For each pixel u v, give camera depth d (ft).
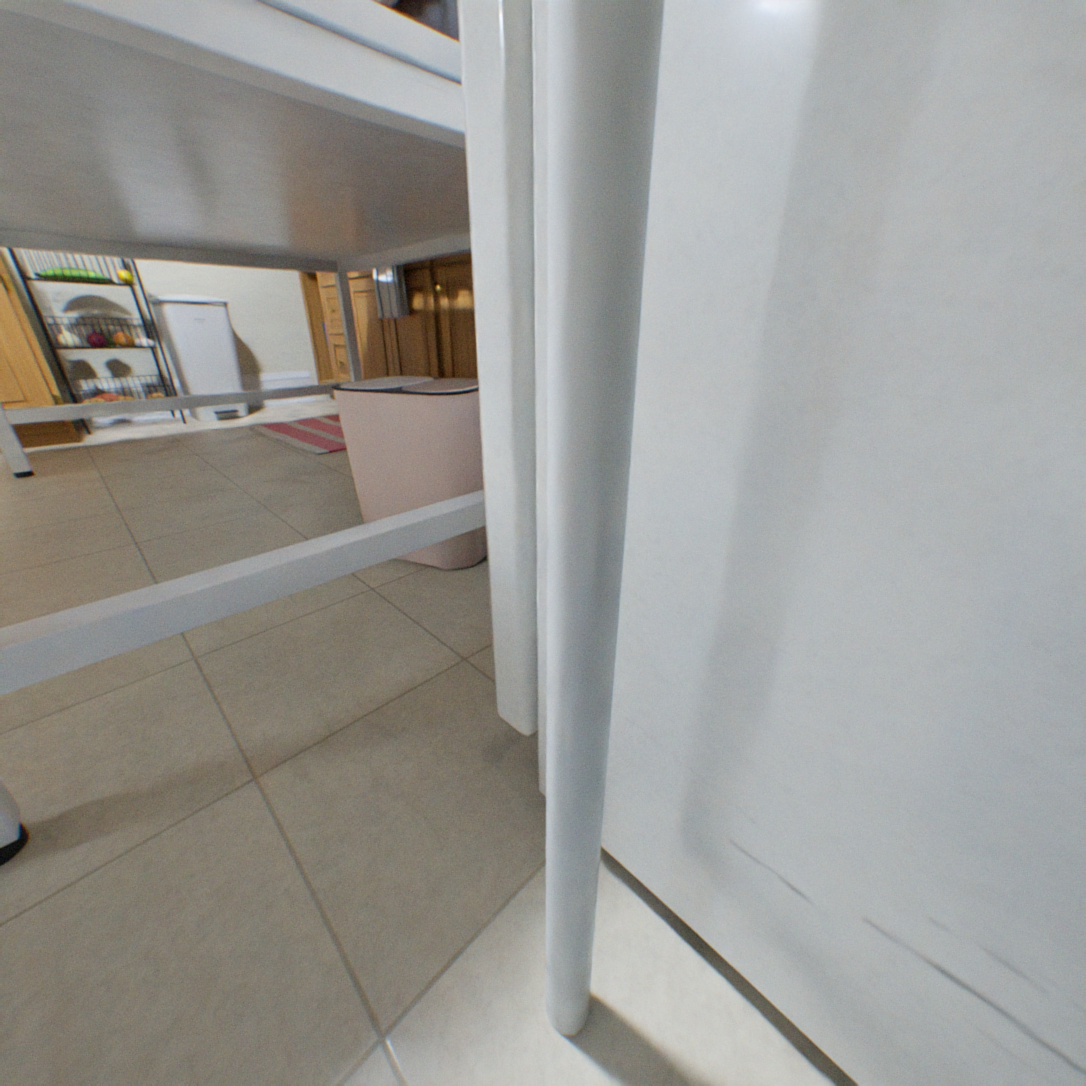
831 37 0.582
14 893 1.469
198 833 1.618
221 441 7.057
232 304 9.182
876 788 0.797
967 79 0.517
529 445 1.214
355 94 1.606
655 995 1.220
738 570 0.864
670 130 0.735
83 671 2.383
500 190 1.004
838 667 0.784
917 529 0.654
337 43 1.538
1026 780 0.651
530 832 1.609
